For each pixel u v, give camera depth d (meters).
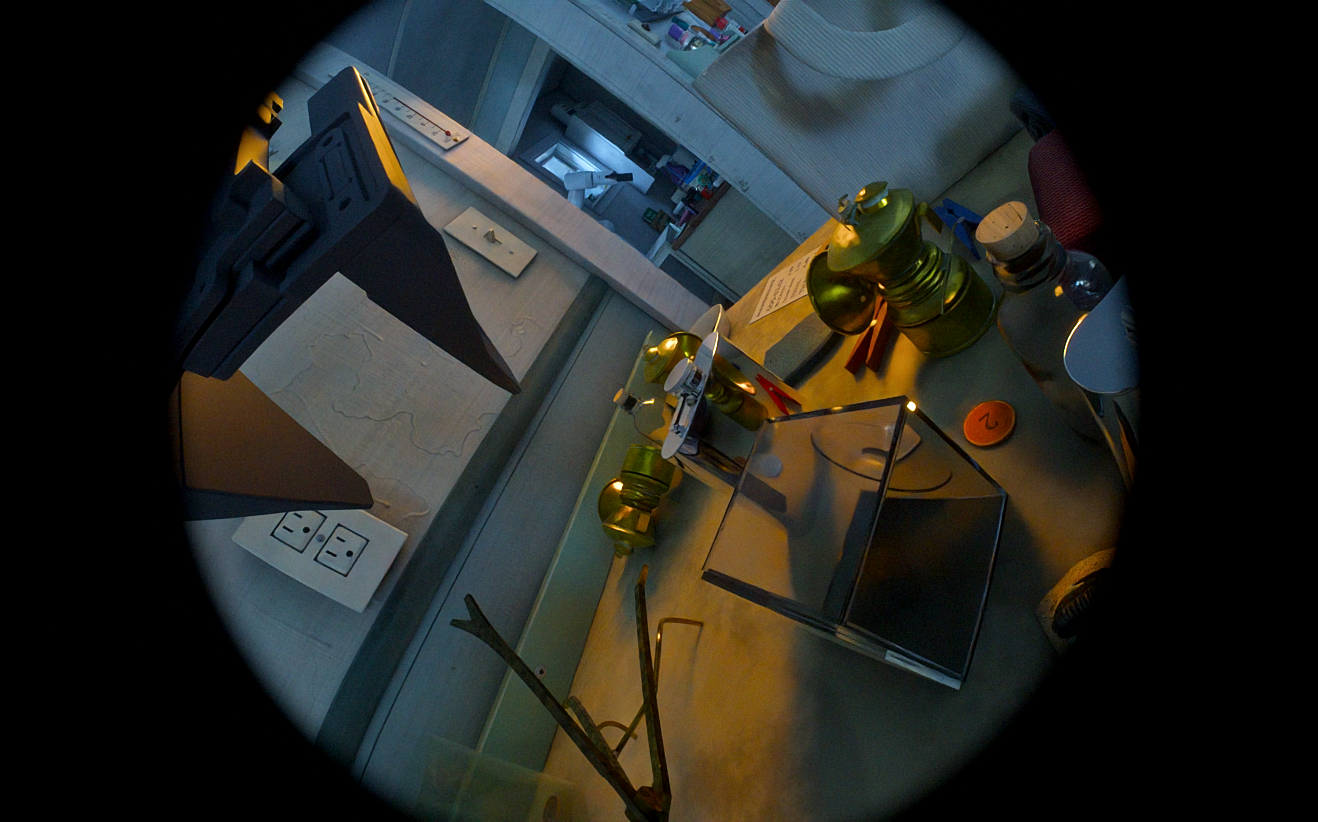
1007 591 0.138
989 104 0.250
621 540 0.369
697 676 0.250
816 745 0.164
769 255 1.855
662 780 0.147
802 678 0.191
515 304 0.557
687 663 0.264
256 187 0.069
